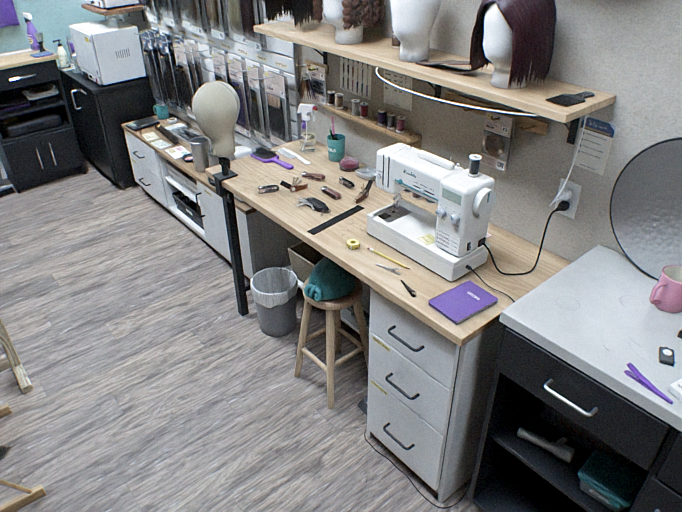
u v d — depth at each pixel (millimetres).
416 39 1671
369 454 2108
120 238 3436
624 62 1413
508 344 1423
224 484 2004
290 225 1967
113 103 3688
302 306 2861
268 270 2672
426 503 1933
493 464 1823
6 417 2260
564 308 1408
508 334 1410
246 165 2395
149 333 2697
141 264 3195
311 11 2081
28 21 3769
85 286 3022
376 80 2159
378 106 2205
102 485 1999
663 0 1287
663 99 1371
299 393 2369
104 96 3631
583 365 1260
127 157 3911
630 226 1517
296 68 2516
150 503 1939
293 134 2736
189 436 2184
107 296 2946
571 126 1590
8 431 2200
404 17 1623
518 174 1803
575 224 1704
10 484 1851
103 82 3594
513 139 1769
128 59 3634
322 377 2445
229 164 2242
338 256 1799
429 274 1711
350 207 2071
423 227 1799
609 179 1564
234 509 1921
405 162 1693
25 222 3621
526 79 1437
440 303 1573
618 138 1500
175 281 3053
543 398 1394
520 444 1652
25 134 3868
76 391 2383
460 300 1583
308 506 1929
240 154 2608
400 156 1717
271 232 2848
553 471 1571
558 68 1562
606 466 1506
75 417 2263
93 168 4315
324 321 2760
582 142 1586
